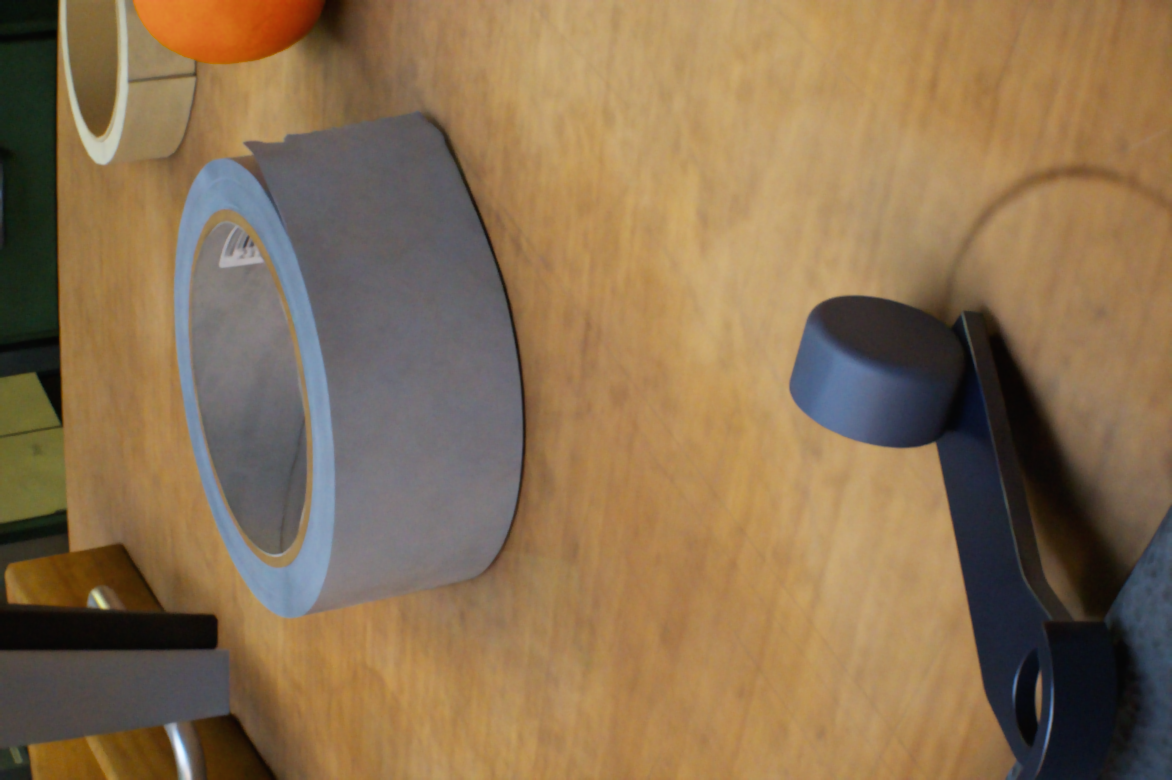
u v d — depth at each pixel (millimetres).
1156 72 209
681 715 339
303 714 550
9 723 79
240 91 508
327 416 355
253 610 578
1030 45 228
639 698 353
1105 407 227
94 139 579
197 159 555
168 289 607
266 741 593
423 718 459
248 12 407
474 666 423
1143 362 219
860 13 258
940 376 232
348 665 503
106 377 713
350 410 355
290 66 469
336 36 437
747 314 298
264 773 593
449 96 385
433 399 365
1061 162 227
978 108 239
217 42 411
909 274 259
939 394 234
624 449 342
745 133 290
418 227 373
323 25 444
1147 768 201
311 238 361
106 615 87
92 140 583
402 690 468
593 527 358
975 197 243
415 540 378
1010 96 233
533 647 392
